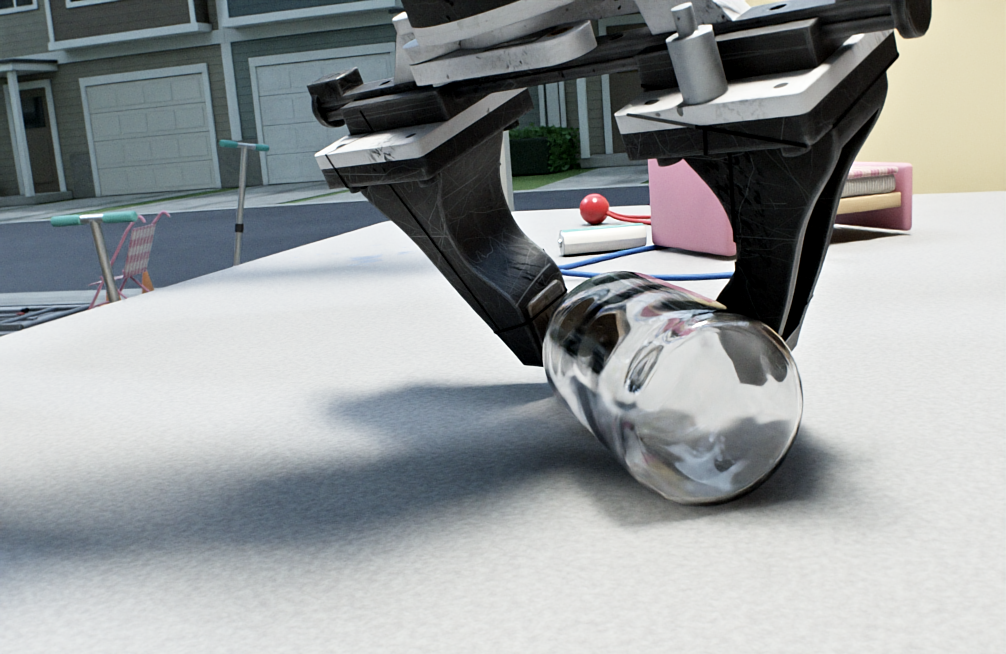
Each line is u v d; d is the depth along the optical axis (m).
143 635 0.165
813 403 0.265
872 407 0.258
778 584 0.167
